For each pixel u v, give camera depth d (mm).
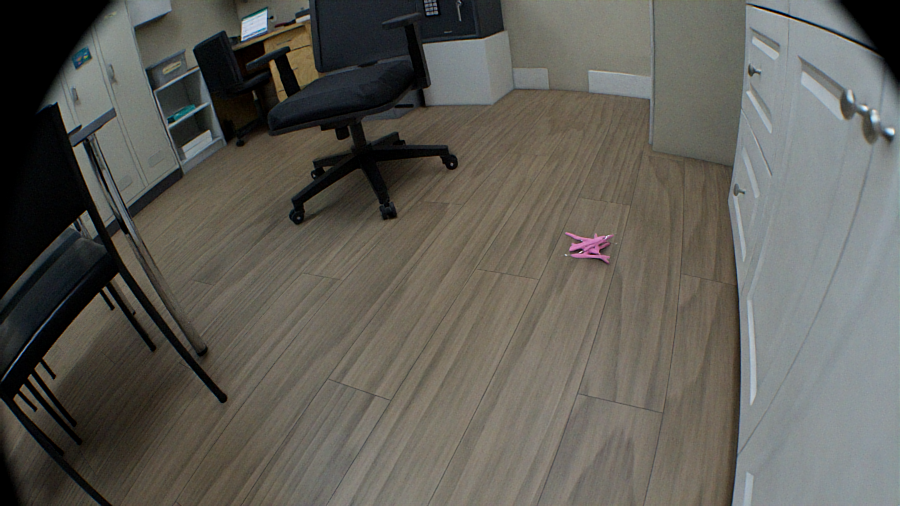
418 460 807
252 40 2094
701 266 1090
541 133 1861
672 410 802
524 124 1972
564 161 1618
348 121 1368
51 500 749
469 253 1247
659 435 769
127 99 1840
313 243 1423
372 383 955
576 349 948
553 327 1003
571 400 857
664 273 1087
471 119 2115
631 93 2220
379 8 1412
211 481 804
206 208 1909
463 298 1113
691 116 1452
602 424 808
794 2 360
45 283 660
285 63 1370
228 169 2308
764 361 561
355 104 1213
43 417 1000
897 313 200
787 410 415
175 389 1018
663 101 1464
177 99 2483
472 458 797
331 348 1049
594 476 735
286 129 1277
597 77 2238
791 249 490
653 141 1607
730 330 919
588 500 705
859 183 267
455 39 2064
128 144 1980
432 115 2260
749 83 790
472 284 1148
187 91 2531
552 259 1181
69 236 868
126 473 824
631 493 699
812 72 370
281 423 903
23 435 942
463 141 1889
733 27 1104
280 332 1120
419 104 2457
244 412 936
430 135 2011
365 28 1464
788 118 490
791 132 493
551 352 952
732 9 1053
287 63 1383
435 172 1676
